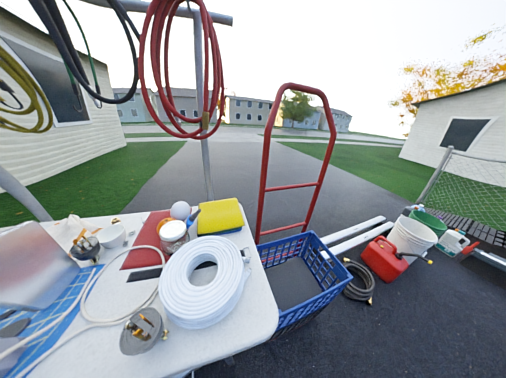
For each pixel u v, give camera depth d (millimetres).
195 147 4522
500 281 782
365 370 467
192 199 1701
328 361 503
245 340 182
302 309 422
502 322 629
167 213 440
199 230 354
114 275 242
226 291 206
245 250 340
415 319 621
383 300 739
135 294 219
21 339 141
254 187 2128
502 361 523
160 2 204
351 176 2918
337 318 671
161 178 2184
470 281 801
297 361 508
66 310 173
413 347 522
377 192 2244
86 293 197
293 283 587
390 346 531
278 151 4771
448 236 1019
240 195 1879
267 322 206
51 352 141
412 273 891
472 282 795
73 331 156
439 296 719
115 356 143
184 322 173
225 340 180
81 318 169
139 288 230
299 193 2044
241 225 387
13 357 134
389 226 1262
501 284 781
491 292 748
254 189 2067
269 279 609
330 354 526
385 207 1799
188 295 195
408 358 493
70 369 133
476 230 1124
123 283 232
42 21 170
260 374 466
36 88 209
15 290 148
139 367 138
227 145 5169
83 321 167
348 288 771
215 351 166
